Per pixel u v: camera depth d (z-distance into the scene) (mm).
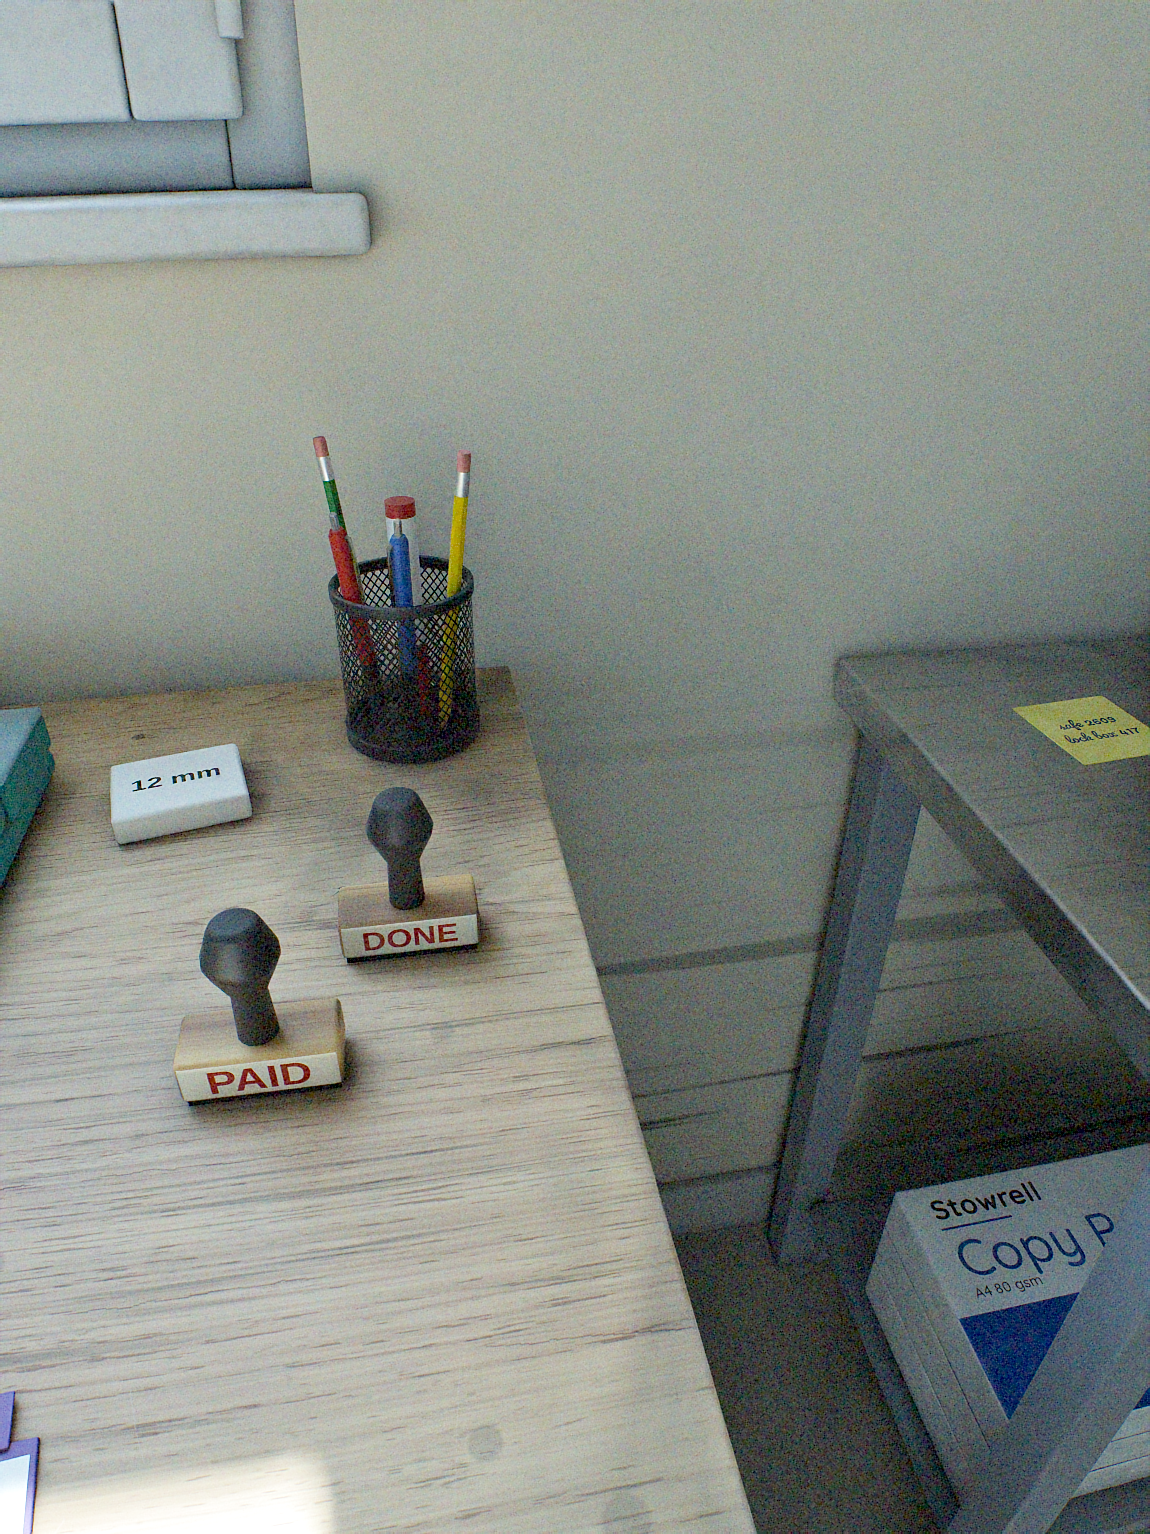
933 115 578
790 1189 1033
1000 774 620
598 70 537
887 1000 994
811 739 806
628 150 561
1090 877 534
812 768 821
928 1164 1145
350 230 532
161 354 574
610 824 814
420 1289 320
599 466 657
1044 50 568
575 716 755
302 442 615
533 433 638
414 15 509
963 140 588
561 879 499
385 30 510
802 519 703
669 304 610
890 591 746
